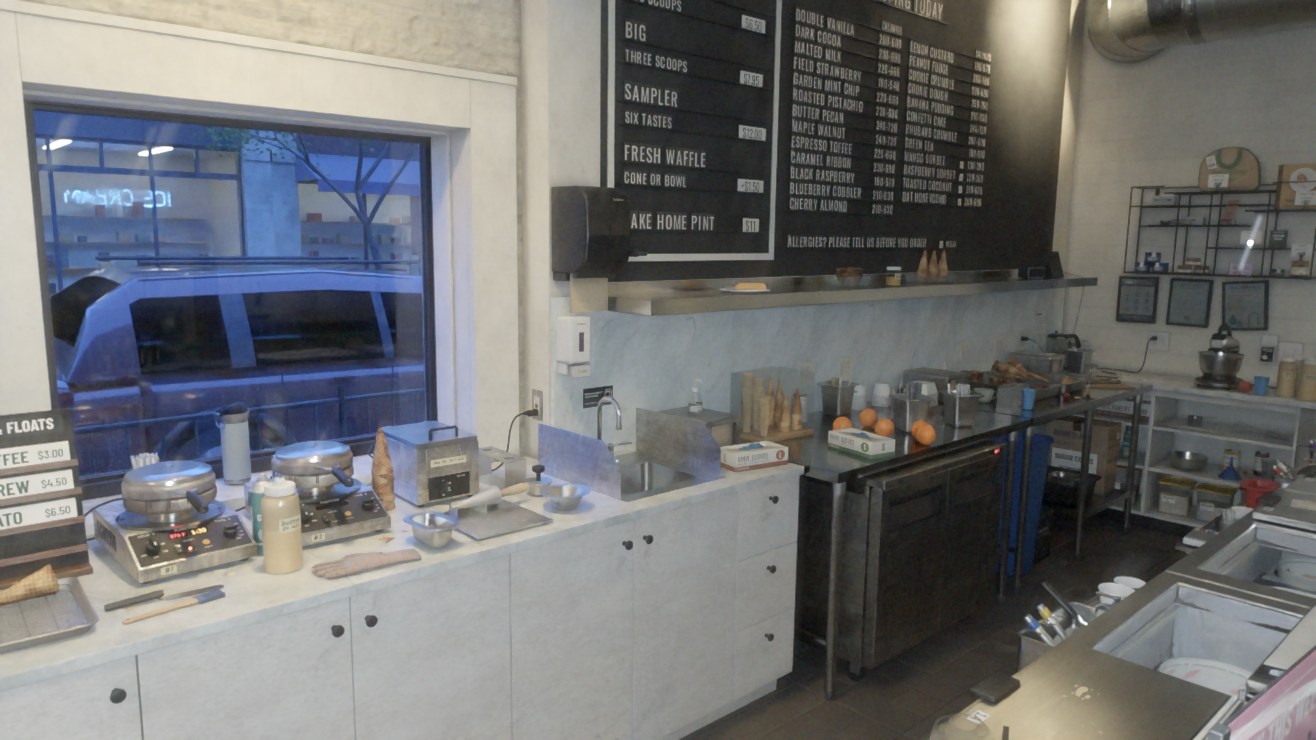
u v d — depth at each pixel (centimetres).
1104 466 517.6
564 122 312.1
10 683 165.8
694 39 348.8
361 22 275.9
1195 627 226.5
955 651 378.7
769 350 400.0
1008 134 528.3
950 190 490.5
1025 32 527.7
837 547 326.8
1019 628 402.0
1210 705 162.6
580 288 313.5
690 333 364.6
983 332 533.3
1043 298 583.2
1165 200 541.2
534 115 313.2
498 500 266.6
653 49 335.2
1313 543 265.7
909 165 460.1
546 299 317.9
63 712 173.9
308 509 239.3
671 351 358.4
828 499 346.5
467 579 233.8
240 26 252.9
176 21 241.7
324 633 208.6
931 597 362.6
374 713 219.9
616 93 325.8
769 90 381.1
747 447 322.8
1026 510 432.7
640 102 333.4
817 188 411.1
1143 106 559.5
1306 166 489.0
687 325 362.8
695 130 354.9
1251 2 462.2
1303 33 496.0
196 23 245.3
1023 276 530.0
